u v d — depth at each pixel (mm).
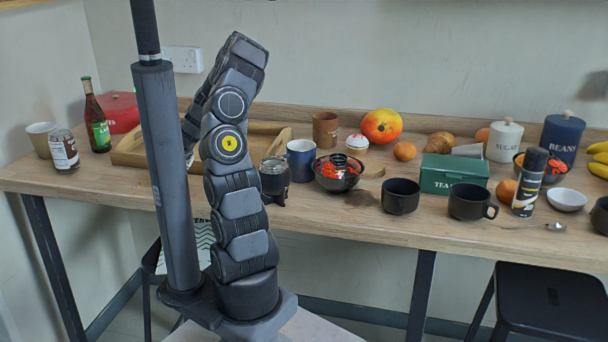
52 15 1500
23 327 1528
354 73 1504
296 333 917
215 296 736
